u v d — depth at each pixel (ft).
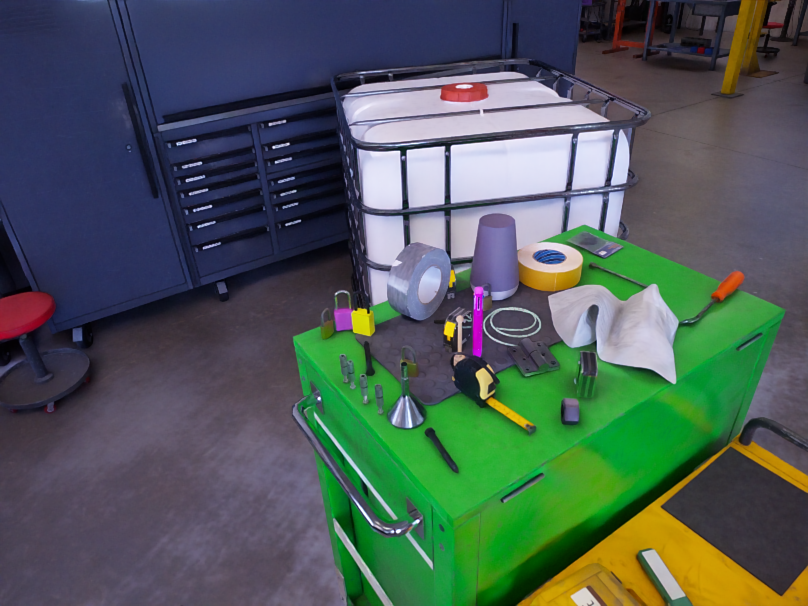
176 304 10.863
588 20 33.411
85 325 9.666
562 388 3.161
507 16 11.391
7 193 8.033
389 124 6.796
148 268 9.627
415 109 7.330
